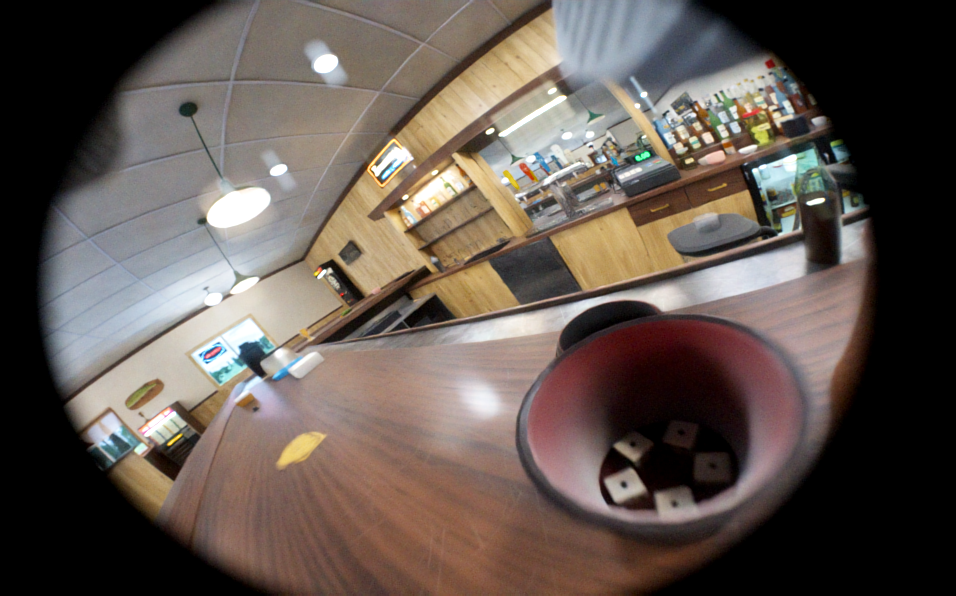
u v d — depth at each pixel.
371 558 0.080
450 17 0.916
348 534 0.104
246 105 0.929
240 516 0.137
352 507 0.134
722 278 0.191
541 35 1.126
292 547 0.092
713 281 0.198
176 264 1.877
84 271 0.763
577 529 0.067
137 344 2.337
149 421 1.868
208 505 0.164
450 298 2.710
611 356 0.084
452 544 0.082
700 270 0.228
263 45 0.587
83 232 0.600
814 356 0.057
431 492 0.131
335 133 1.836
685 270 0.241
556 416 0.076
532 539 0.071
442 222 2.826
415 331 0.646
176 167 0.949
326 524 0.118
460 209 2.600
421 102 1.969
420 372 0.343
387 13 0.729
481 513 0.100
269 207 2.398
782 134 0.591
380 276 4.187
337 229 4.009
